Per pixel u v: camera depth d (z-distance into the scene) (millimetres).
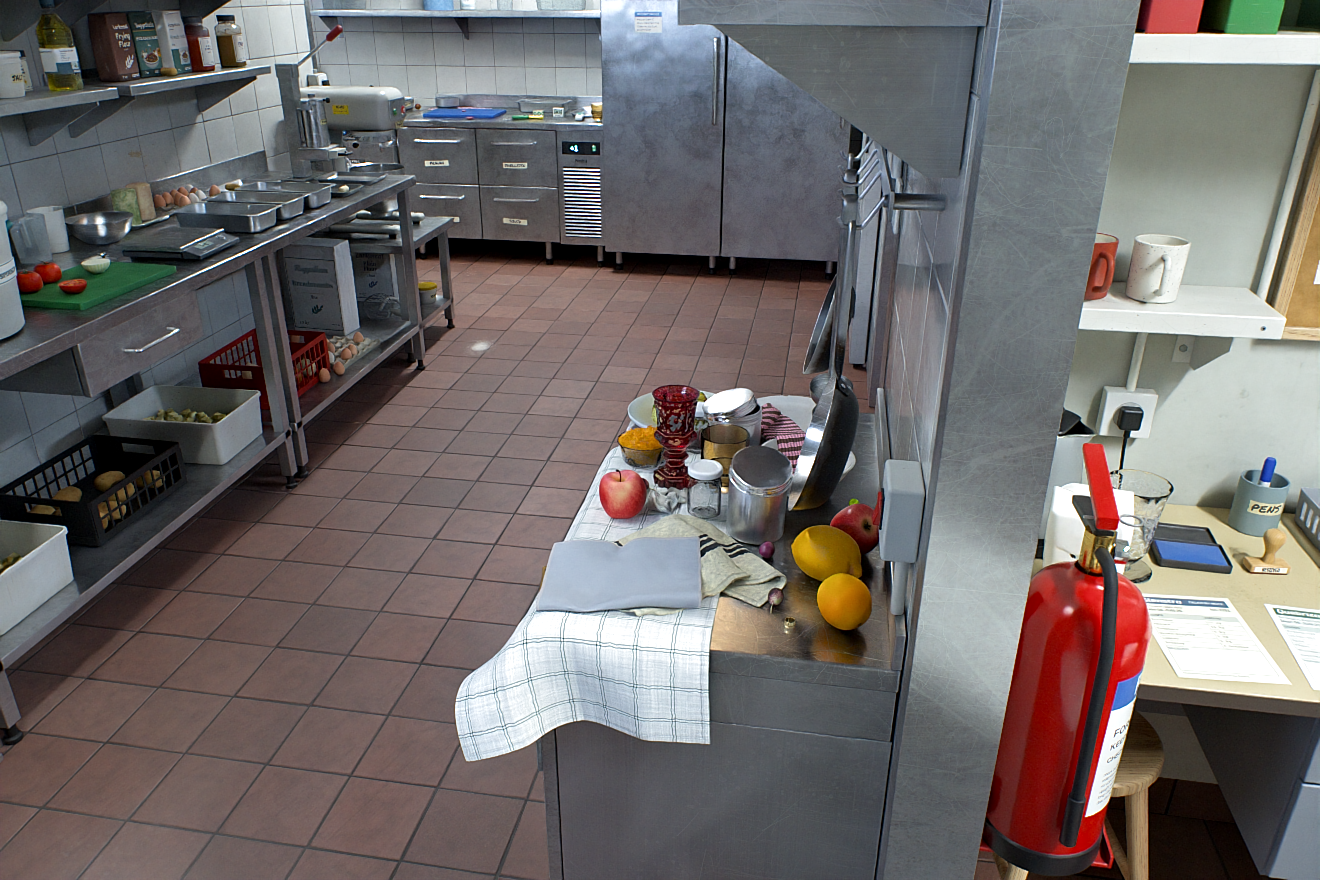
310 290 4269
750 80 5451
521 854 2036
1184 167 1593
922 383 1175
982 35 890
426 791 2194
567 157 5904
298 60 4565
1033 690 1139
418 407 4171
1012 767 1196
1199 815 2111
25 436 3144
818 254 5785
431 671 2576
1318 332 1640
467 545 3152
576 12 5951
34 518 2710
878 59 937
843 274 1150
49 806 2156
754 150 5603
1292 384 1705
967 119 949
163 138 3686
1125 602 1091
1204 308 1544
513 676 1213
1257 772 1529
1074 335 882
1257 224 1609
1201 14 1344
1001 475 949
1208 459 1785
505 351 4802
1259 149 1563
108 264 2742
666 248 5928
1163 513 1793
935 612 1024
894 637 1138
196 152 3884
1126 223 1643
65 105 2815
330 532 3225
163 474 2941
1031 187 836
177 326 2769
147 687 2518
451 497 3444
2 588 2325
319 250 4188
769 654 1174
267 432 3405
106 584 2590
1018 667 1156
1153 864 2013
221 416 3351
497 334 5037
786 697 1194
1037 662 1124
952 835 1144
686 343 4909
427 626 2755
